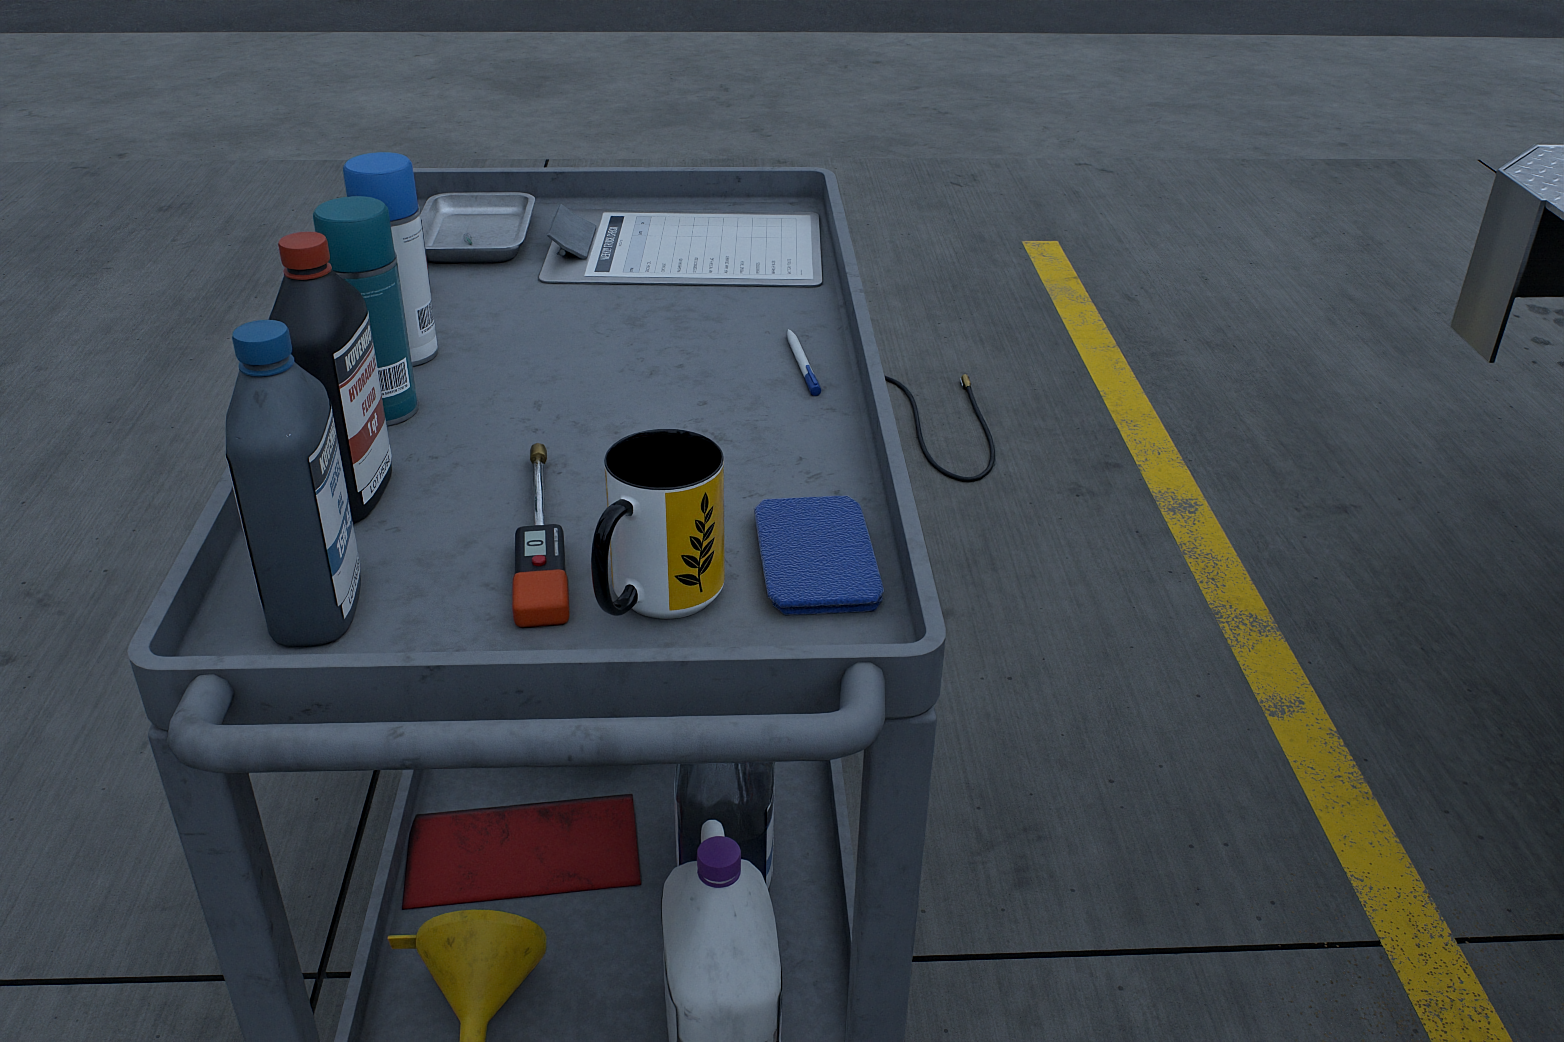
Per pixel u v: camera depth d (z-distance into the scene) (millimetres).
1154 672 2257
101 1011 1679
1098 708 2180
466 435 1265
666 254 1620
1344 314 3446
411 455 1234
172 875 1863
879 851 1050
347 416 1088
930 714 984
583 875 1670
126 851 1898
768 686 951
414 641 1011
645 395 1335
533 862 1686
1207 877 1889
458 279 1560
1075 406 3018
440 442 1254
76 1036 1649
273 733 846
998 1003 1711
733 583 1078
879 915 1090
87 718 2124
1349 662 2286
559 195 1768
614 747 852
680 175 1762
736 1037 1325
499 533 1131
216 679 919
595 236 1664
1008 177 4255
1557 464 2841
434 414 1297
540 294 1529
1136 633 2344
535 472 1184
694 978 1306
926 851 1922
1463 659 2296
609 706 954
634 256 1613
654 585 1012
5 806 1965
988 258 3711
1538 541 2598
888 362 3183
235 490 939
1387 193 4194
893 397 3040
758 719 864
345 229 1171
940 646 954
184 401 2979
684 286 1553
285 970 1111
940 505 2673
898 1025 1166
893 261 3684
